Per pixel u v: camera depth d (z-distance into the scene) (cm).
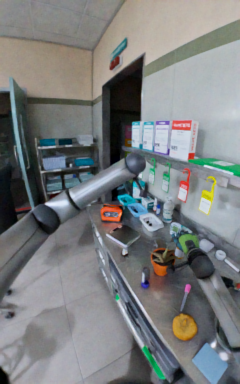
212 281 36.2
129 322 68.7
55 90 204.3
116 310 111.4
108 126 218.9
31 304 103.4
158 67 92.8
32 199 182.6
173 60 80.5
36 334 83.1
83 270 147.3
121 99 345.1
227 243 71.7
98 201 264.4
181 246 54.8
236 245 68.6
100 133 226.2
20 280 122.2
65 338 85.2
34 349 73.8
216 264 66.9
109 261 93.2
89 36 169.8
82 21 137.6
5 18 108.9
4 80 159.3
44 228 34.4
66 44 183.6
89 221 235.4
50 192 207.1
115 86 324.7
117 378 67.1
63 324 94.3
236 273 61.1
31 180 196.7
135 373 70.5
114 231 86.1
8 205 151.3
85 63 212.4
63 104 218.8
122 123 350.8
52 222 36.0
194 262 41.5
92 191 40.7
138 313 61.0
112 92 326.5
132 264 66.2
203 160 61.2
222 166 51.9
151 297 51.3
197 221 89.5
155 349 50.2
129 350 83.5
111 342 87.5
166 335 38.6
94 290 127.1
